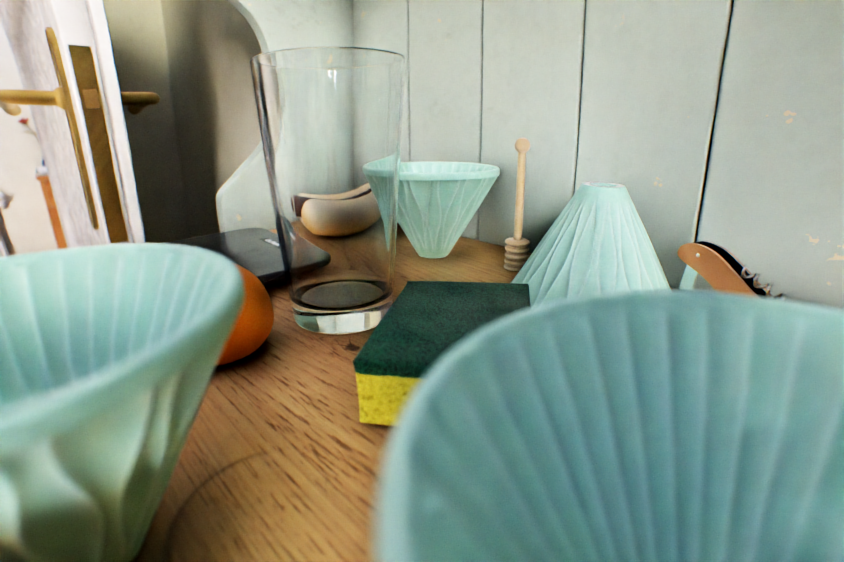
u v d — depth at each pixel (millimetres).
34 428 56
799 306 89
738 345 92
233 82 905
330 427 180
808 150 246
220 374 217
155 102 522
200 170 1197
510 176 417
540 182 395
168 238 1373
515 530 65
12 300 127
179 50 1133
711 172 290
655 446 91
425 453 53
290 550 122
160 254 140
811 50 235
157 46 1204
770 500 83
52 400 57
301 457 162
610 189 271
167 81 1249
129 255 141
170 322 130
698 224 310
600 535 82
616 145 336
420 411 58
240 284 106
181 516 132
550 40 351
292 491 145
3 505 62
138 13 1149
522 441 75
